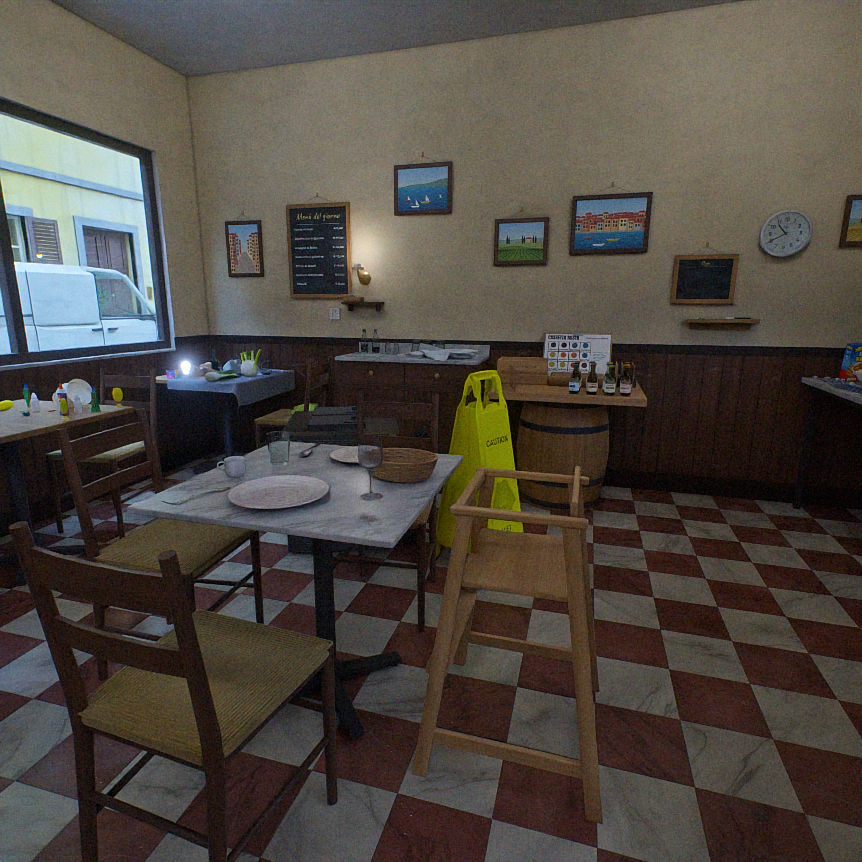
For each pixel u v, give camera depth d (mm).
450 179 3742
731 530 3147
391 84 3742
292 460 1886
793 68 3112
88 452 1824
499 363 3494
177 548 1861
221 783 1025
